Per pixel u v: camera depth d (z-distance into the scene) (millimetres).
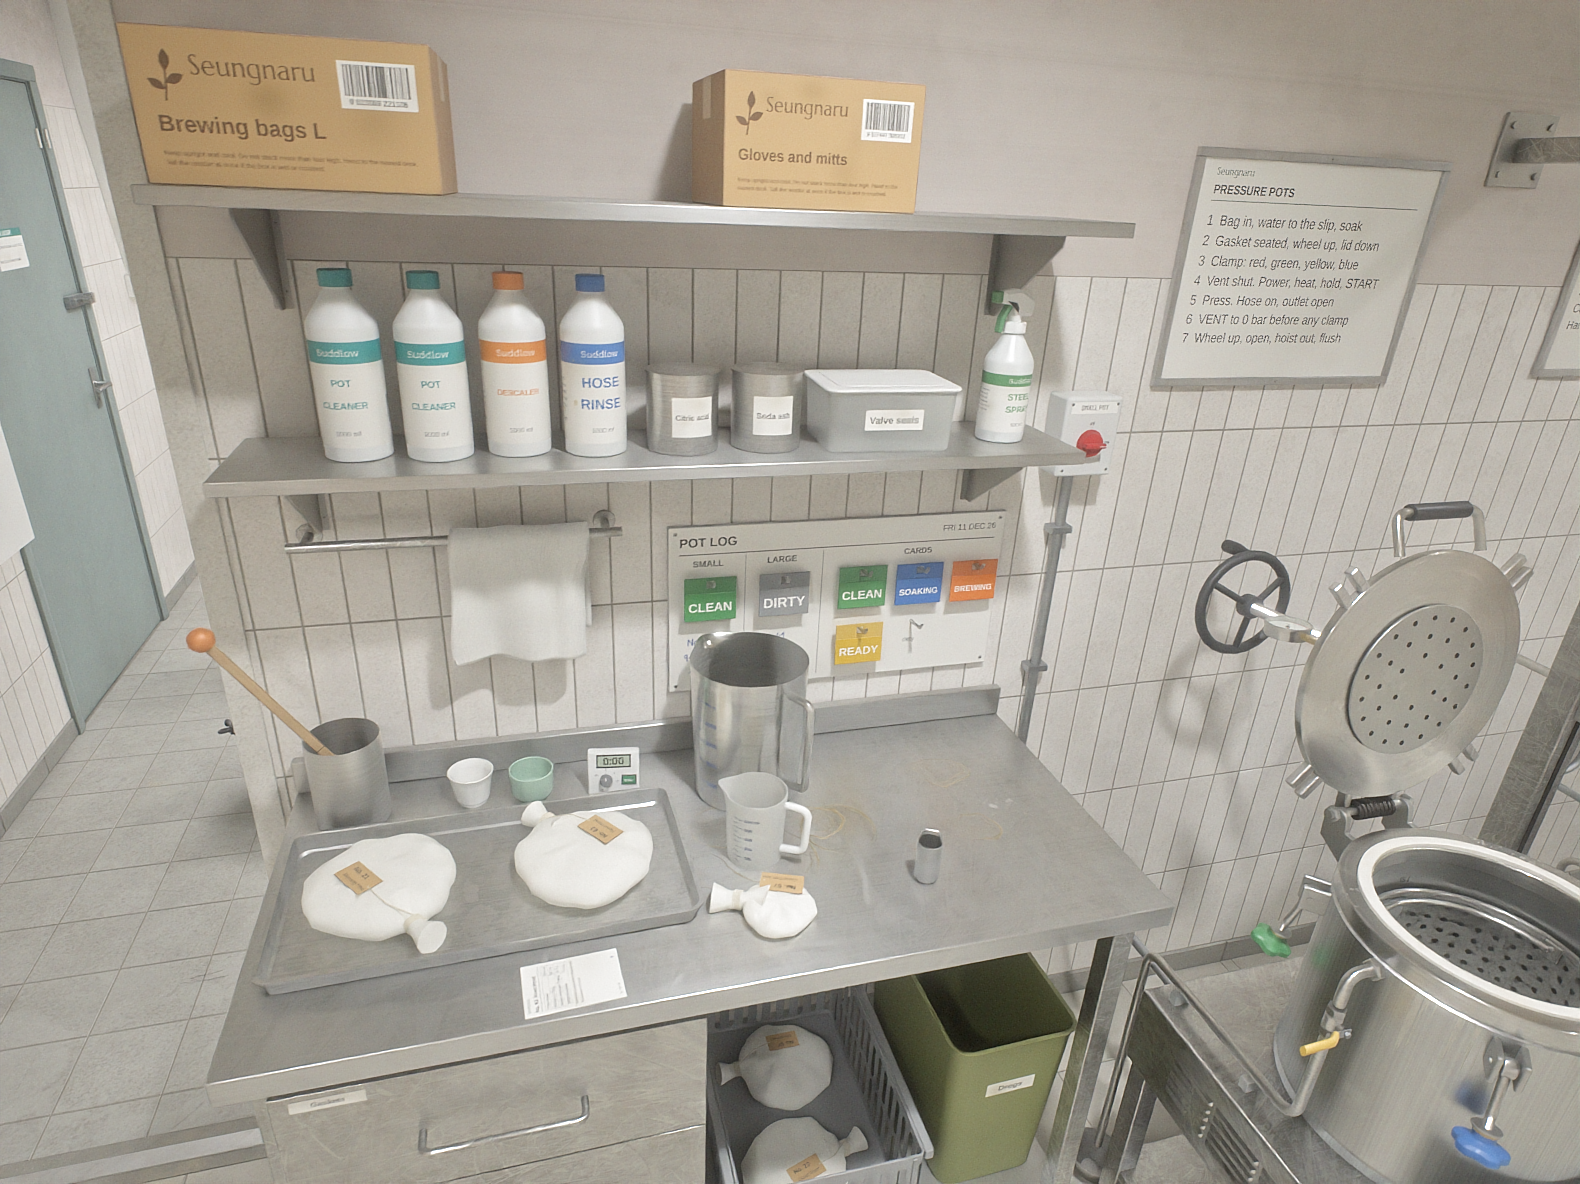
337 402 1187
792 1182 1609
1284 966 1674
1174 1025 1543
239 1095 1058
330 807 1409
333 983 1171
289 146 1009
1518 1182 1214
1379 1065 1269
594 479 1247
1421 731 1422
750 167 1140
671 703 1675
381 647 1489
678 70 1273
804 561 1617
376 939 1212
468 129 1235
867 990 2120
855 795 1588
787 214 1157
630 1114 1257
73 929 2368
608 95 1262
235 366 1274
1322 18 1485
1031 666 1827
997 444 1458
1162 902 1377
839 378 1388
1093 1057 1521
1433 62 1568
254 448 1265
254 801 1529
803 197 1172
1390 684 1371
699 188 1261
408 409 1214
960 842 1485
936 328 1523
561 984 1188
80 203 3485
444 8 1175
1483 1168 1218
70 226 3358
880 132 1167
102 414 3542
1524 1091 1159
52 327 3203
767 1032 1897
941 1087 1594
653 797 1539
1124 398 1671
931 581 1680
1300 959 1691
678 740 1682
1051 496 1714
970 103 1393
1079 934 1339
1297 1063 1416
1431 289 1754
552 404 1408
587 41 1231
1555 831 2613
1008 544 1731
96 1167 1811
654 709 1672
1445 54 1568
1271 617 1473
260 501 1353
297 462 1214
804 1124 1710
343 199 1025
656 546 1545
